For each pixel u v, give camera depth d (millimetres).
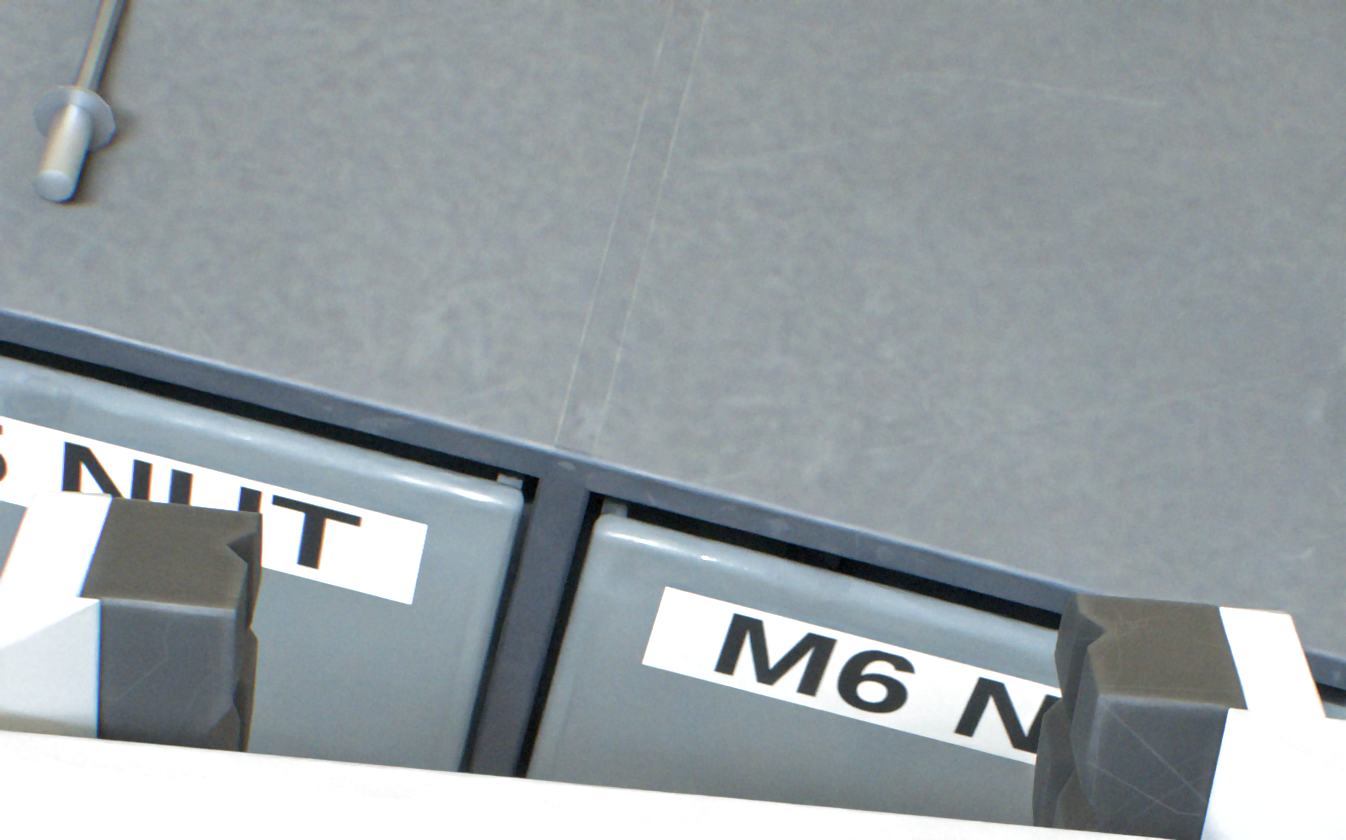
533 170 404
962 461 396
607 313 395
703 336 397
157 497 393
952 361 404
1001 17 436
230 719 214
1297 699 213
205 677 207
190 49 402
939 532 390
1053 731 228
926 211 415
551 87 412
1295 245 427
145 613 204
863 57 426
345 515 391
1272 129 437
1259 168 432
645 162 409
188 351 379
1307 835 206
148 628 205
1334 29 449
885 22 431
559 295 395
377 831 167
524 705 426
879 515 389
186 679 207
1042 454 400
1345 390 416
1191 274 420
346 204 395
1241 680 215
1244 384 413
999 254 414
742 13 426
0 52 395
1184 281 419
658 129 412
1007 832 177
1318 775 204
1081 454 401
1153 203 425
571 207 403
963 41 432
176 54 401
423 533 392
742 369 396
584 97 412
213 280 385
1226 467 405
